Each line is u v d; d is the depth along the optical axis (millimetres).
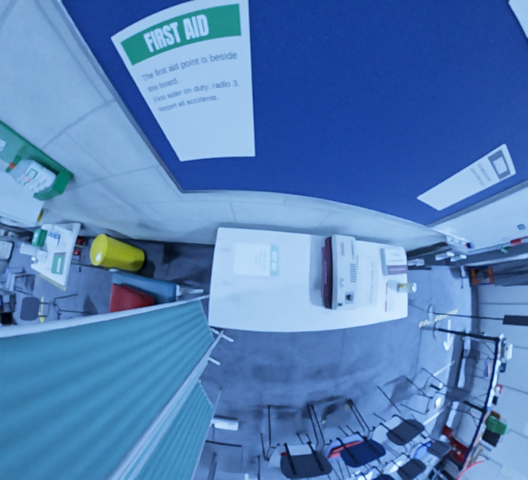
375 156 241
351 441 560
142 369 290
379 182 318
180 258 1407
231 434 915
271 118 211
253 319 630
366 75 96
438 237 569
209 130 237
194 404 646
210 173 383
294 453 558
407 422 448
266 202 560
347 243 629
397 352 1156
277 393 1089
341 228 720
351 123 185
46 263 621
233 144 279
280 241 719
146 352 345
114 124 175
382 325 1258
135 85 112
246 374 1145
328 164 309
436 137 127
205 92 155
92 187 376
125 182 393
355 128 193
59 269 606
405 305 639
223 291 657
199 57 98
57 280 598
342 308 558
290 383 1121
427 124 116
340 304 556
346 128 199
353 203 455
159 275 1356
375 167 272
